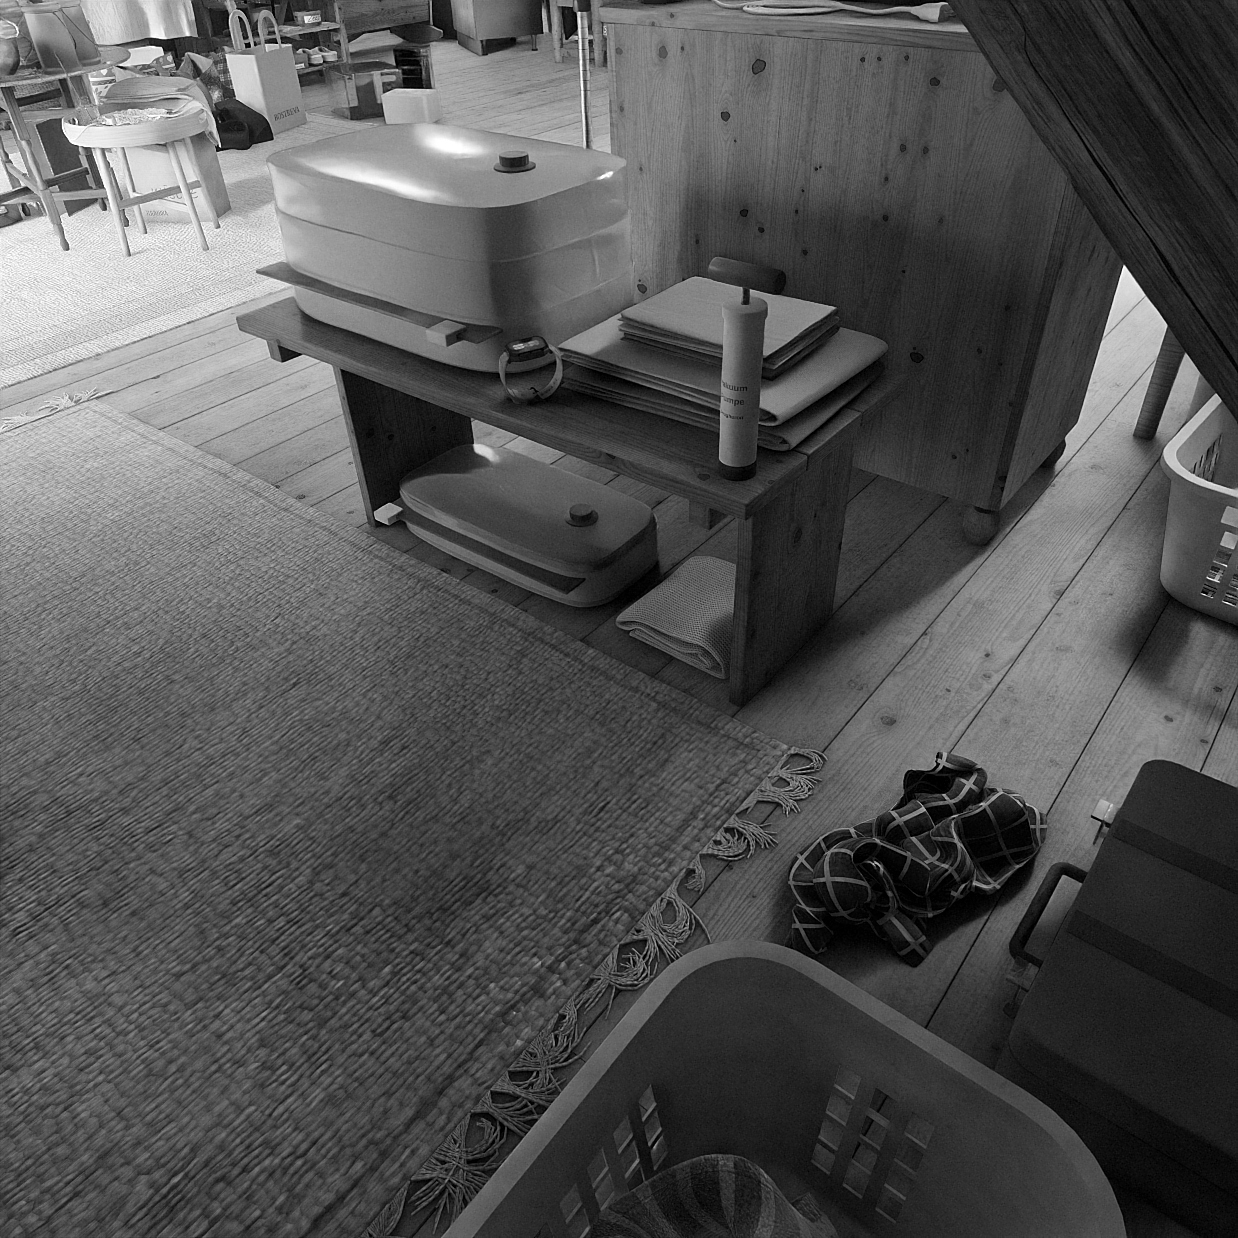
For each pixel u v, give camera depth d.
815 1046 0.861
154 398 2.401
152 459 2.140
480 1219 0.690
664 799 1.334
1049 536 1.821
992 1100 0.753
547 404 1.307
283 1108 1.017
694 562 1.708
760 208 1.713
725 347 1.049
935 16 1.444
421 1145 0.984
